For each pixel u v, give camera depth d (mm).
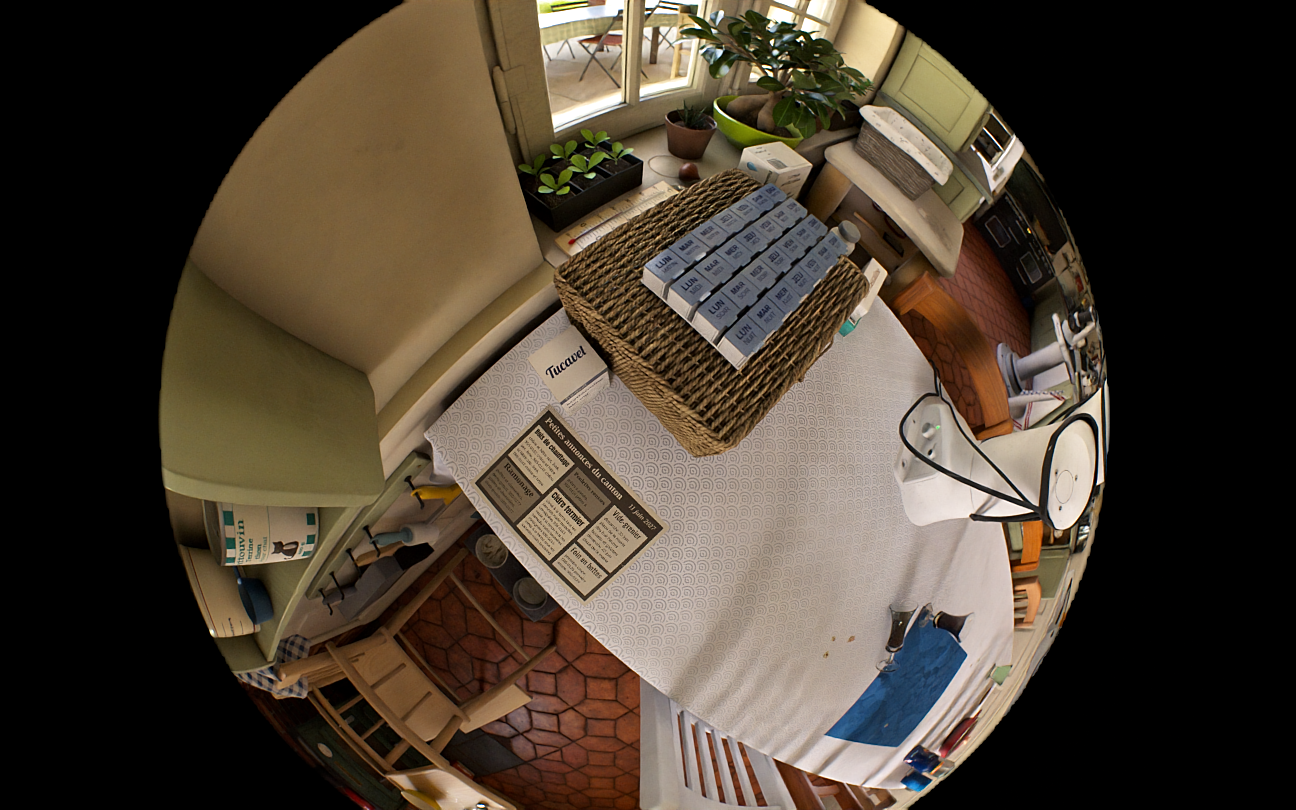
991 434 404
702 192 342
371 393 277
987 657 312
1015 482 180
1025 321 1563
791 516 396
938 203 500
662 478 401
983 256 1638
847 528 394
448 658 984
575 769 885
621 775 884
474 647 1006
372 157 125
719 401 293
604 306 303
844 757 295
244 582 110
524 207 294
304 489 116
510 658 1007
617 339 296
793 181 382
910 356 451
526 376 419
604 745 930
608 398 417
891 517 398
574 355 347
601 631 360
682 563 382
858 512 399
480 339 375
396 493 464
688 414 287
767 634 364
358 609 504
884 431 423
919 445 396
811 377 433
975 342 377
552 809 778
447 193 210
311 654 555
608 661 1025
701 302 288
